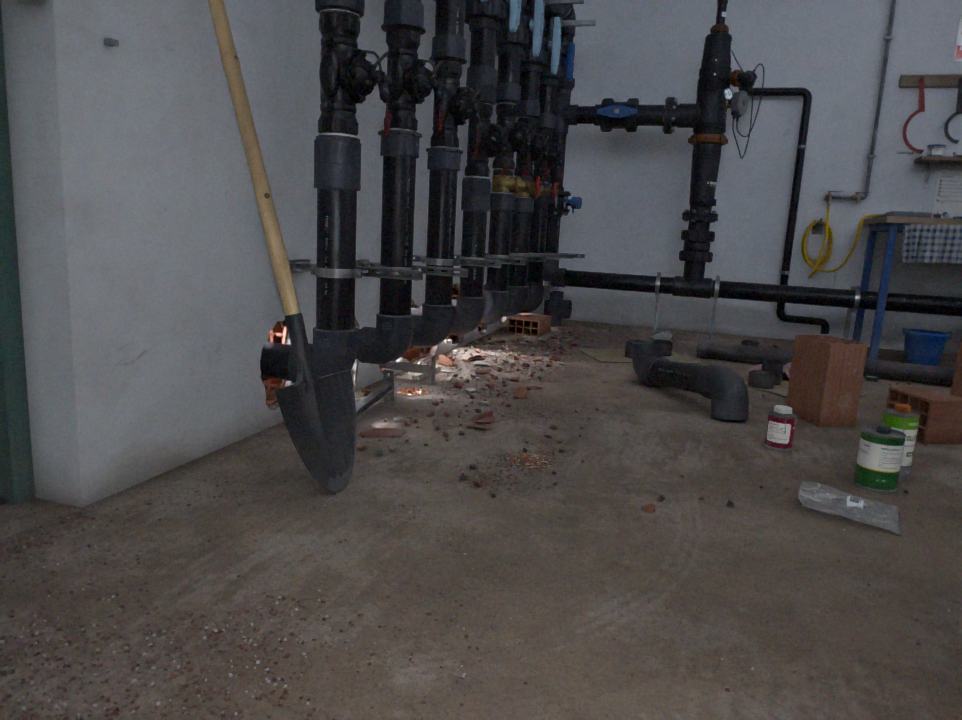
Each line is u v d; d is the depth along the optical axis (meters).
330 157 1.866
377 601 1.165
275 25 1.918
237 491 1.598
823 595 1.264
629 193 4.830
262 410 2.054
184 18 1.595
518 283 3.887
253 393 2.003
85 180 1.389
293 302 1.602
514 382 2.906
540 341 4.018
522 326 4.230
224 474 1.699
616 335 4.442
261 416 2.053
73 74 1.337
